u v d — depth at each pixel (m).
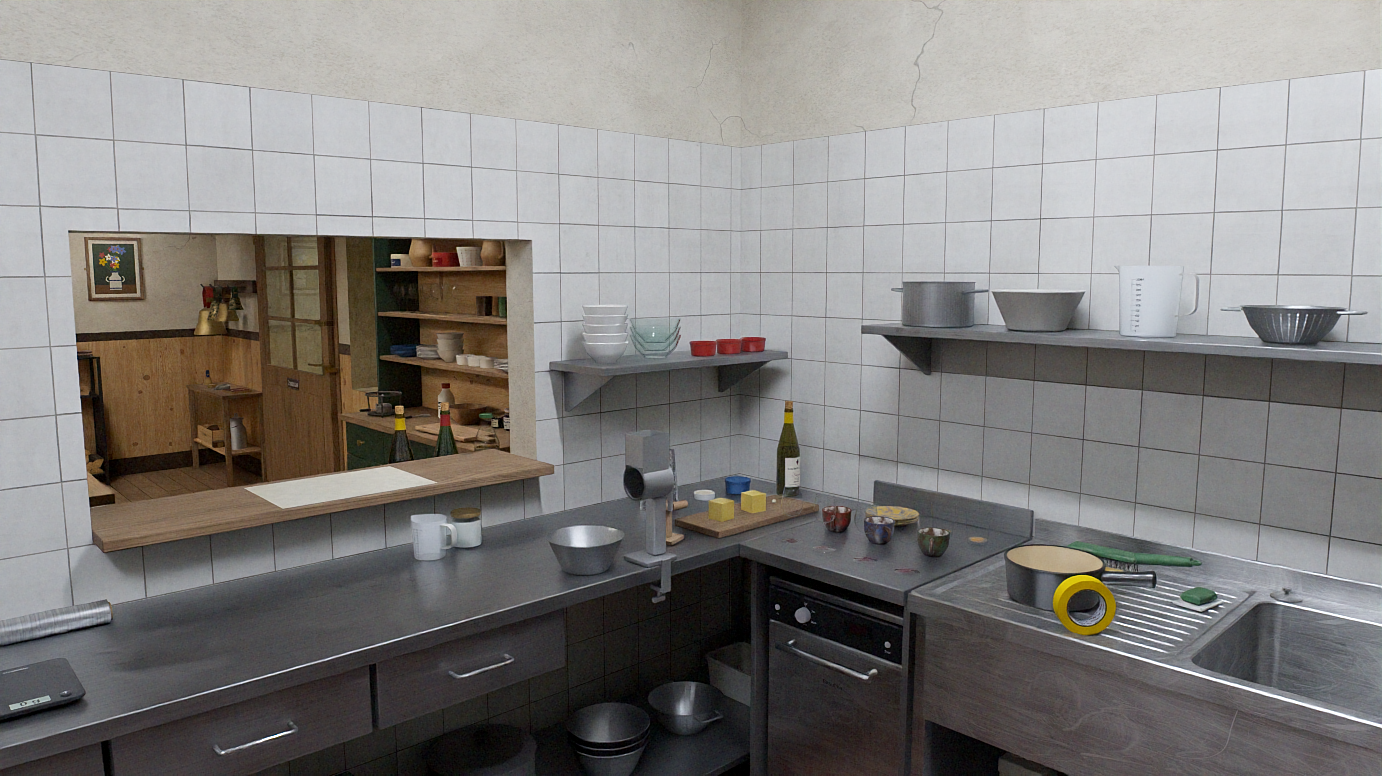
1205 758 1.727
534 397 2.839
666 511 2.594
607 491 3.062
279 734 1.733
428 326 5.153
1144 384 2.381
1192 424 2.302
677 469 3.270
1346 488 2.065
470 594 2.178
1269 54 2.104
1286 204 2.107
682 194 3.174
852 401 3.077
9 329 1.906
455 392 4.990
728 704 3.086
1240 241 2.186
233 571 2.266
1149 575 2.018
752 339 3.163
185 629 1.947
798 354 3.231
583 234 2.905
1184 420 2.315
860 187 2.981
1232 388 2.226
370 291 6.055
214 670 1.746
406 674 1.950
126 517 2.164
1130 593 2.188
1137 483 2.414
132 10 2.008
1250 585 2.213
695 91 3.173
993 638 2.042
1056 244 2.522
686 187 3.184
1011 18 2.558
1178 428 2.327
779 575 2.624
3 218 1.881
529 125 2.736
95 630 1.934
